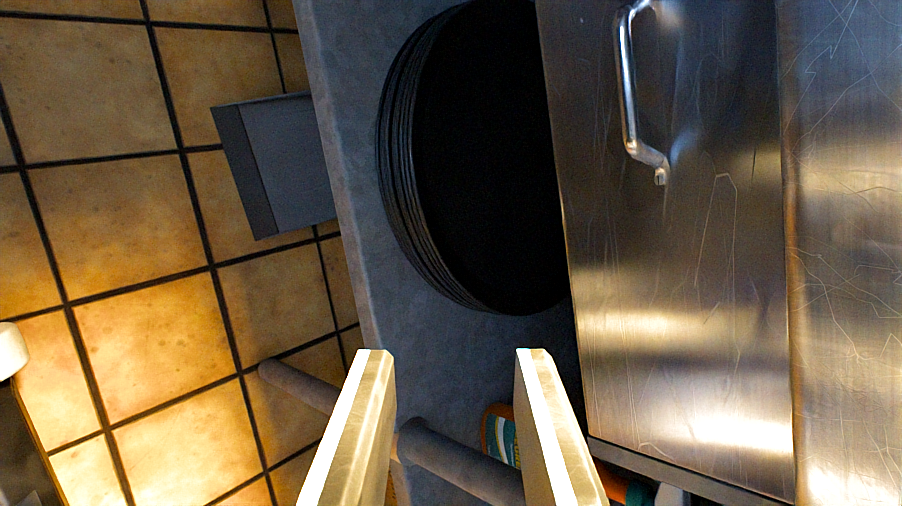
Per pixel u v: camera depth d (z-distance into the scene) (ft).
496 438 2.111
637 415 1.040
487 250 1.924
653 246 0.923
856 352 0.614
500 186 1.973
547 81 0.998
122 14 2.395
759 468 0.884
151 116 2.488
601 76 0.914
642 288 0.961
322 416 3.198
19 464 1.683
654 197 0.899
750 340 0.841
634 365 1.016
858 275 0.593
